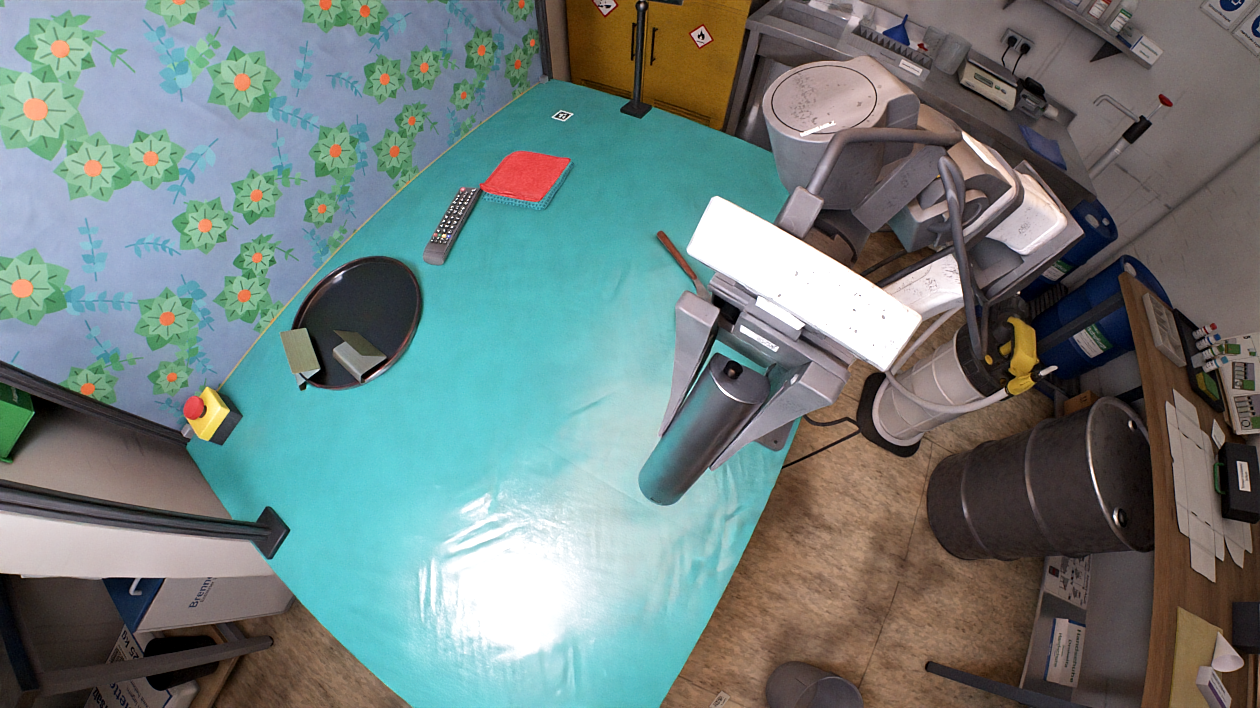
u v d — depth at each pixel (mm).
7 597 348
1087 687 776
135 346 389
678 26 1534
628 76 1887
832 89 150
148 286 382
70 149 227
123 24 217
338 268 655
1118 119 1043
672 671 423
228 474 494
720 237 144
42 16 143
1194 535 487
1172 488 548
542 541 493
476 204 751
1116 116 1042
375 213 741
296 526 472
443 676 405
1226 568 438
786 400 199
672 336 632
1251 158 673
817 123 149
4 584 359
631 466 542
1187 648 377
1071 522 743
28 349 245
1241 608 369
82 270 288
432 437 548
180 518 310
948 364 1077
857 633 1149
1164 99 741
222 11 306
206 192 413
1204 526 493
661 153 834
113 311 344
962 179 155
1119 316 1098
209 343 511
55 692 322
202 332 492
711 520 512
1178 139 897
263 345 600
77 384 316
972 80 1178
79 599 634
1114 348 1171
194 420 476
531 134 857
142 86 271
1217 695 293
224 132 397
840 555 1279
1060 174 1027
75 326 298
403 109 666
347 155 612
